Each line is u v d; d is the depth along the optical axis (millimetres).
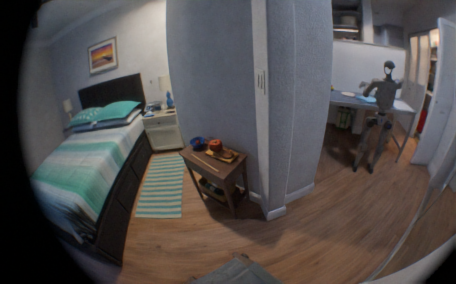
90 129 1136
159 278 334
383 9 2067
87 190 420
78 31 967
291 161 1005
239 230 916
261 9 577
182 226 875
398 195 879
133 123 1534
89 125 1131
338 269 464
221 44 858
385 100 1061
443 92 775
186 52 1046
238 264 365
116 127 1332
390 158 1448
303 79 826
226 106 995
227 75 908
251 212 1099
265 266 601
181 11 951
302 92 851
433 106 904
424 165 1049
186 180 1437
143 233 671
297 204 1151
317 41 784
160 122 1755
